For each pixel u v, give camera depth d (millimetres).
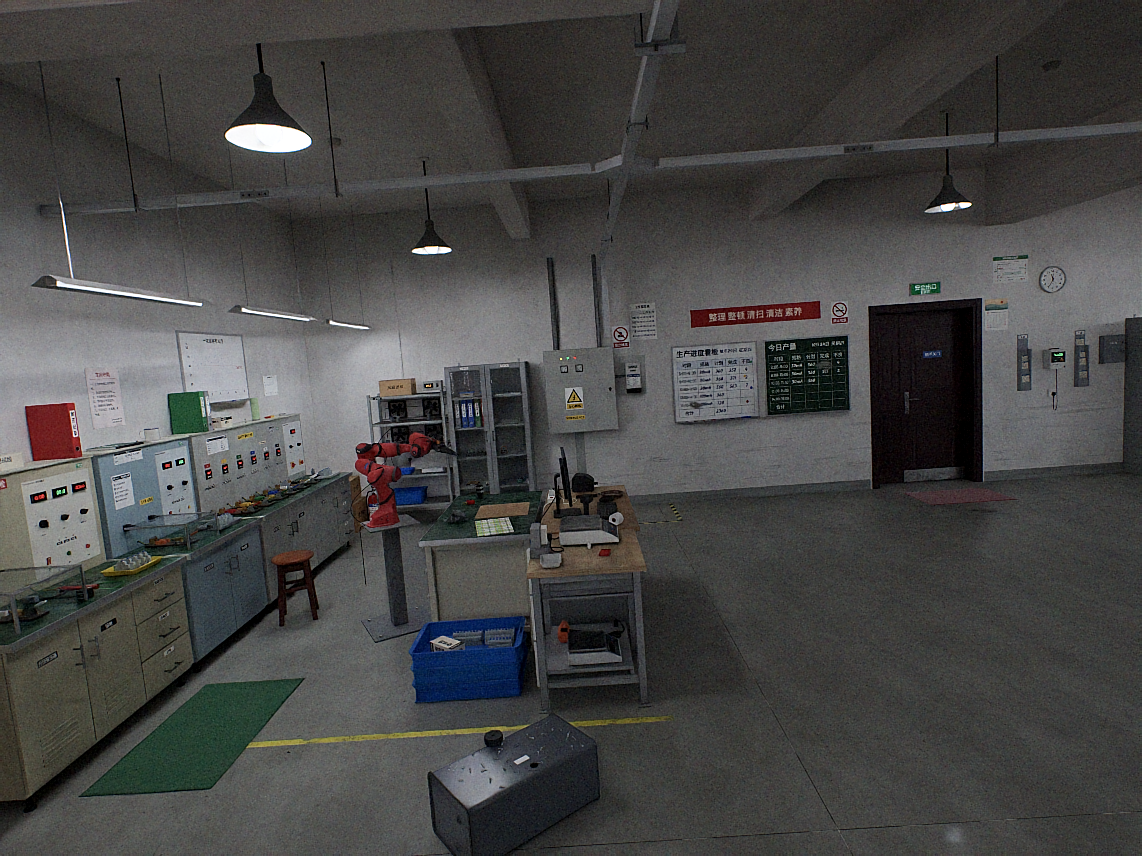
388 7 2074
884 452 7797
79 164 4202
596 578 3246
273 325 6757
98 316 4275
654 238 7372
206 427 4980
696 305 7448
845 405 7545
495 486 7248
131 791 2897
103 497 3899
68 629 3026
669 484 7672
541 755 2525
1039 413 7555
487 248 7395
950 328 7641
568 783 2509
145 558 3733
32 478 3405
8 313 3595
